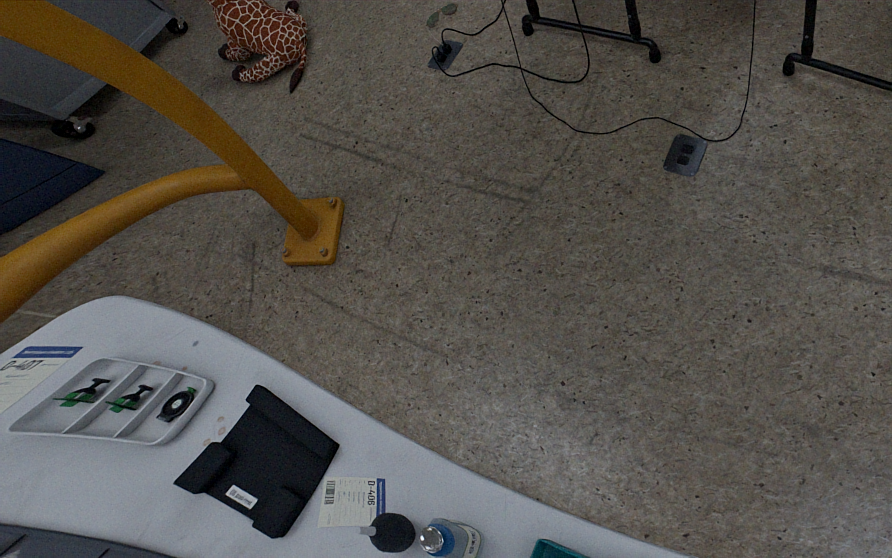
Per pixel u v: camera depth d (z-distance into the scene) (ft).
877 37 7.223
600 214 5.999
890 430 4.968
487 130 6.488
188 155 6.241
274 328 5.132
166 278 5.355
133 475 2.398
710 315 5.501
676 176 6.232
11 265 4.119
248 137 6.405
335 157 6.272
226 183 4.620
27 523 2.338
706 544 4.434
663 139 6.455
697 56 7.032
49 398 2.543
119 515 2.323
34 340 2.744
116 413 2.530
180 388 2.586
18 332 5.078
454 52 7.066
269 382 2.635
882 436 4.942
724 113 6.632
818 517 4.574
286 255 5.435
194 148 6.301
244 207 5.867
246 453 2.423
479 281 5.589
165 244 5.573
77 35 3.214
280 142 6.370
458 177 6.177
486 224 5.906
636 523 4.505
